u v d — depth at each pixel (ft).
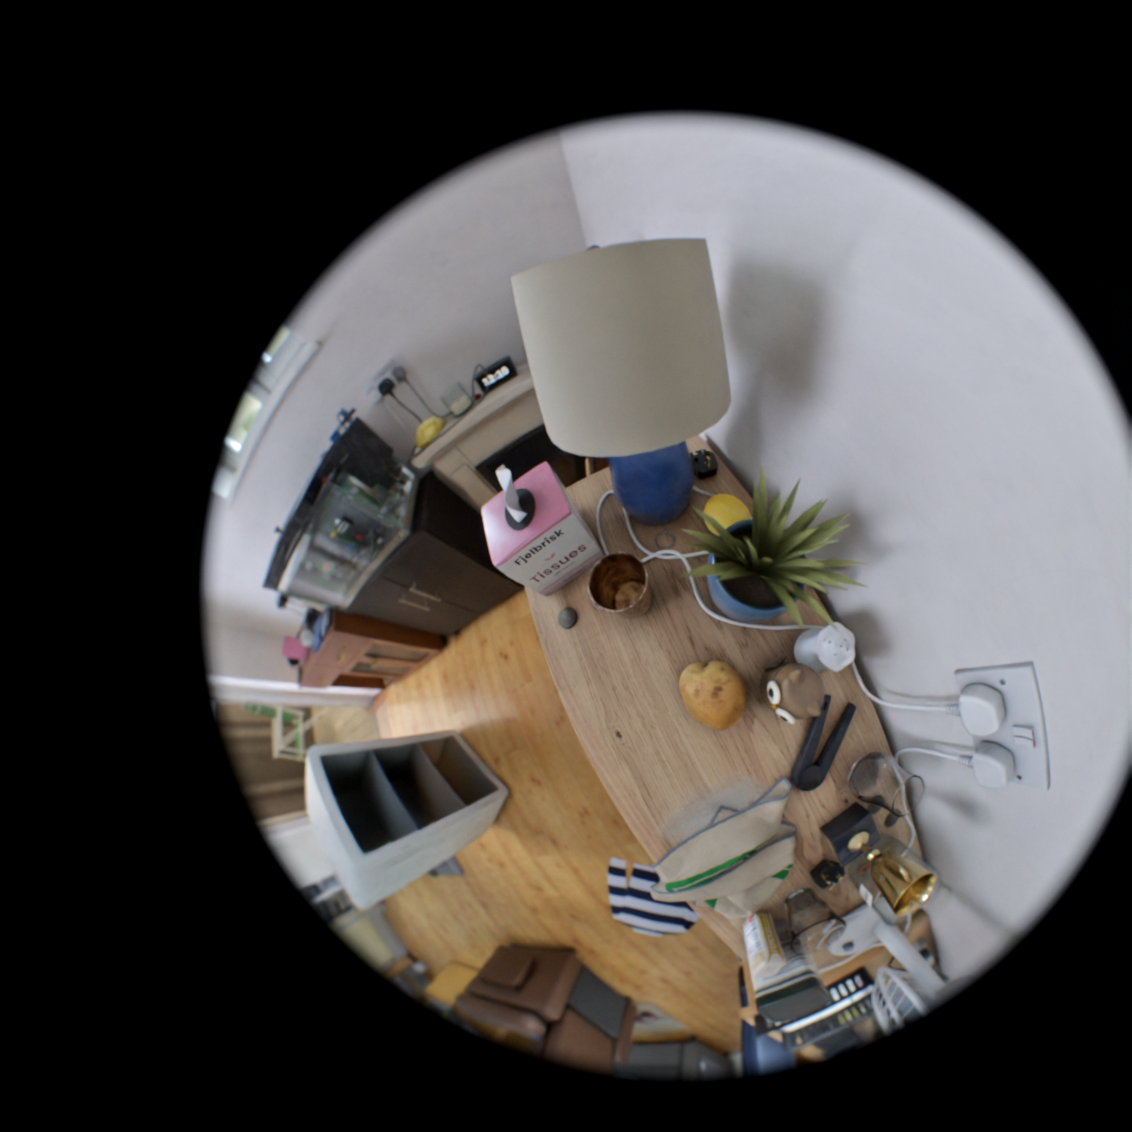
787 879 0.717
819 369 0.524
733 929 0.616
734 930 0.612
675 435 0.586
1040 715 0.193
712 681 0.827
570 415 0.500
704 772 0.928
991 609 0.352
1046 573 0.184
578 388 0.428
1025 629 0.255
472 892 2.081
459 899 1.916
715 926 0.632
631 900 2.372
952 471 0.344
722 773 0.923
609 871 2.595
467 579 2.819
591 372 0.394
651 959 1.795
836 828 0.731
